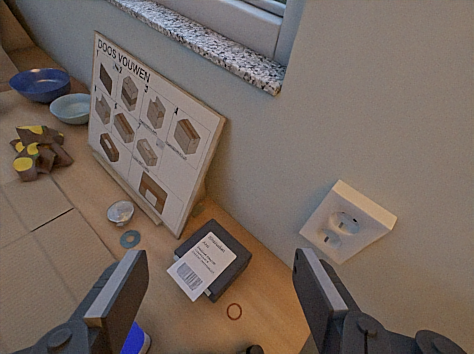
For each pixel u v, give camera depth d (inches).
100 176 24.51
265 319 17.96
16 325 15.85
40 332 15.73
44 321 16.11
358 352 2.41
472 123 7.26
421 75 7.43
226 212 23.62
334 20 8.23
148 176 21.27
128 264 3.64
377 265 13.34
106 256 19.21
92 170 24.88
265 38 12.71
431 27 6.74
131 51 19.38
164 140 18.81
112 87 21.35
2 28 35.93
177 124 17.52
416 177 9.23
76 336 2.49
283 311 18.47
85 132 28.35
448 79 7.07
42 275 17.82
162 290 18.38
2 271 17.73
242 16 12.94
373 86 8.51
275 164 14.72
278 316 18.20
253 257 20.98
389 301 14.31
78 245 19.50
